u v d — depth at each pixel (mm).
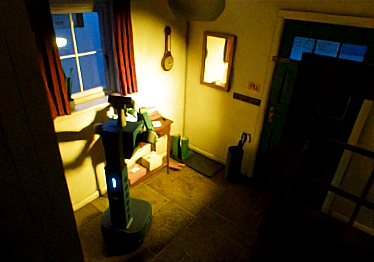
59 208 1702
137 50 2914
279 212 1623
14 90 1264
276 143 3228
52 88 2256
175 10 875
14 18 1167
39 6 1959
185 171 3694
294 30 2649
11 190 1416
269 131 3225
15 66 1233
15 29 1183
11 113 1287
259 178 3570
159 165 3471
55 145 1530
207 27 3256
